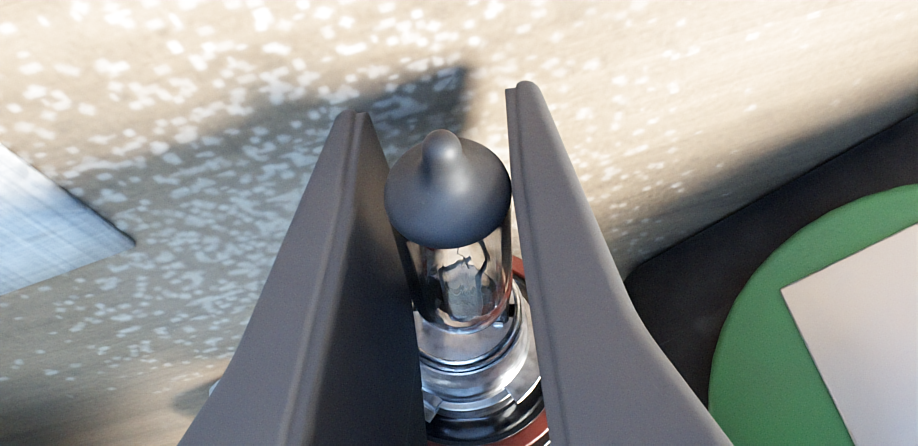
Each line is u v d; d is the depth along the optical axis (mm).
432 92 74
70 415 119
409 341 74
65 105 66
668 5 70
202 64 65
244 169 78
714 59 78
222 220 84
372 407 61
